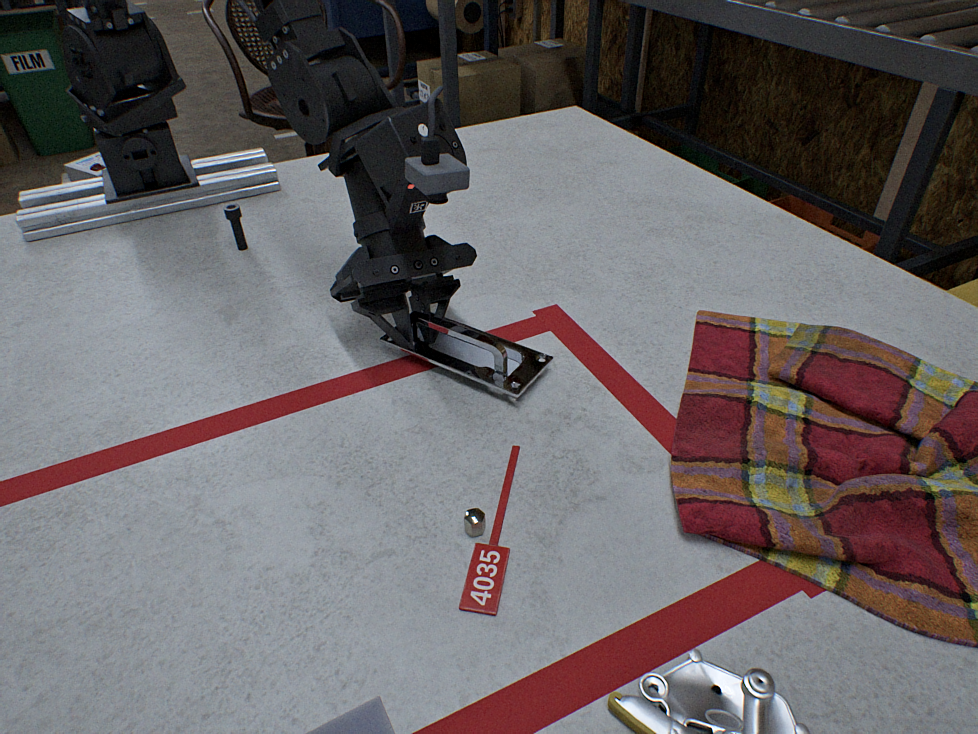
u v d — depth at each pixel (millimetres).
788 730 345
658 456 508
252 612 413
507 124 1099
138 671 386
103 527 468
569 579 426
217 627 406
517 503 475
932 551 430
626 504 472
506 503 472
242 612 413
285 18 530
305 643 396
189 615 413
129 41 740
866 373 553
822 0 1583
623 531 454
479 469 502
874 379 547
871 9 1530
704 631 396
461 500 479
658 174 924
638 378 581
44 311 689
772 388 548
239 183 883
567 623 402
